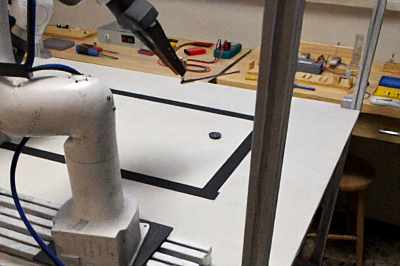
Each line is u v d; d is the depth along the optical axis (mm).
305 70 1714
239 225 928
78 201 715
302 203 993
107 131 646
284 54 414
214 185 1045
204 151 1172
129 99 1432
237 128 1279
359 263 2021
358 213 1905
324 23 1850
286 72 423
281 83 431
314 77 1667
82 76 623
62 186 1034
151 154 1156
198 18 2051
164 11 2097
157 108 1380
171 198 1002
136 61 1878
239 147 1190
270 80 440
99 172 676
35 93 603
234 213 960
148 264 771
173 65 929
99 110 622
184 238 827
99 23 2271
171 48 905
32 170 1088
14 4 986
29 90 603
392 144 2018
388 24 1759
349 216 2185
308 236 1980
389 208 2202
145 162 1124
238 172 1092
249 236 557
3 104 601
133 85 1526
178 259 782
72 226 713
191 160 1134
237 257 851
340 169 1502
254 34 1990
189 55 1939
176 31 2129
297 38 420
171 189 1030
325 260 2143
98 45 2043
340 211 2321
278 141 467
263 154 490
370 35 1252
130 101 1420
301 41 1758
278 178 515
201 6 2014
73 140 651
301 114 1359
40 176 1067
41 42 1716
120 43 2043
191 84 1539
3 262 832
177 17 2088
